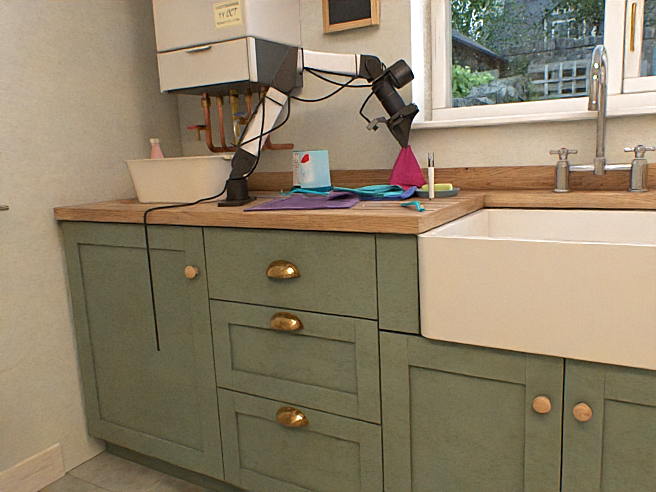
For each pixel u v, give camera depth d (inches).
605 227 56.11
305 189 67.51
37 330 71.82
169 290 64.93
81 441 78.21
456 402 48.73
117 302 70.20
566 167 59.15
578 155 61.59
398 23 69.35
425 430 50.81
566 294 41.27
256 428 61.67
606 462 43.13
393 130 65.53
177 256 63.26
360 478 55.54
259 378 59.71
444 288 46.11
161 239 63.66
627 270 38.89
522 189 64.52
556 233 58.58
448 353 47.97
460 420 48.84
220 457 65.03
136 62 82.90
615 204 56.36
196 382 65.33
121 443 74.51
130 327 69.75
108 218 66.54
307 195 67.74
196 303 62.58
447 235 45.97
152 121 86.03
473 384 47.62
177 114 90.32
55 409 74.56
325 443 57.04
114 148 80.38
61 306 74.53
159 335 67.22
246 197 64.38
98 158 78.21
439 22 73.36
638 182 55.88
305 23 75.96
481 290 44.53
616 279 39.35
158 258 64.93
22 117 68.73
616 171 57.24
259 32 68.51
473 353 46.81
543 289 42.05
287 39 73.53
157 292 66.05
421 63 72.01
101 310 72.15
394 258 49.09
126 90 81.63
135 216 64.05
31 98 69.58
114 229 67.55
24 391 70.76
